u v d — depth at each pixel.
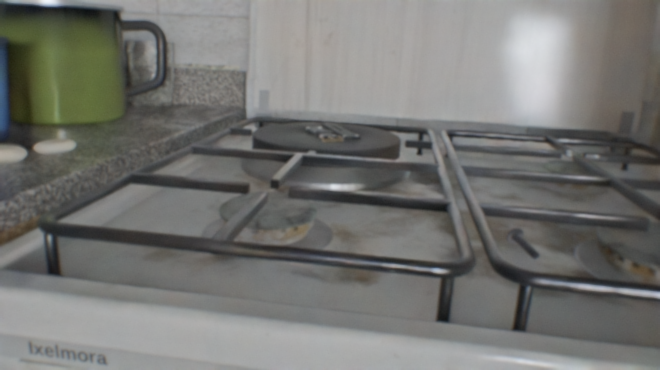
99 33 0.576
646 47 0.651
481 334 0.238
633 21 0.647
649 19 0.644
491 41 0.678
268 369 0.247
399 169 0.472
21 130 0.539
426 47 0.693
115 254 0.338
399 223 0.421
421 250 0.368
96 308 0.253
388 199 0.363
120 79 0.622
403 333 0.236
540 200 0.504
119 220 0.399
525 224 0.433
